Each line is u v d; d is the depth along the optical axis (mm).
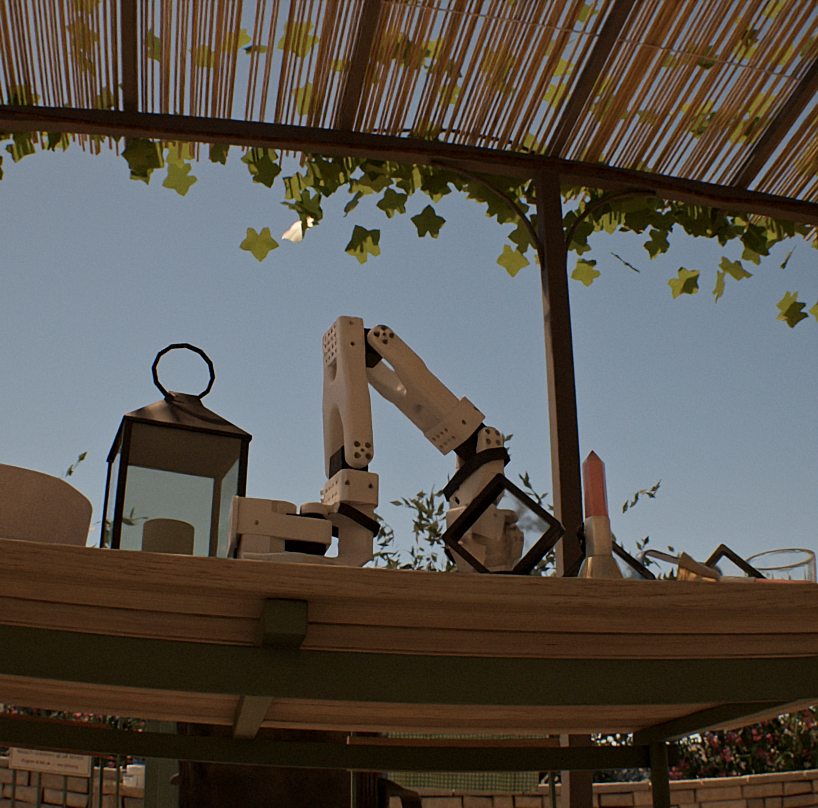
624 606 737
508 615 756
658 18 2570
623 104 2885
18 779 6482
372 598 708
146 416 979
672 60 2707
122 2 2438
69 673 704
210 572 691
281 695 729
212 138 2862
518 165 2991
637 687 779
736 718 1245
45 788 6504
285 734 2417
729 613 766
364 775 2362
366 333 946
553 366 2737
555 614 754
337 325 934
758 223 3451
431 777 5580
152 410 997
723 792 7357
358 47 2620
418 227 2968
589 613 753
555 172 3001
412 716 1330
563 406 2694
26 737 1347
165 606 746
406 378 939
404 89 2844
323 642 857
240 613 760
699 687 788
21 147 2840
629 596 739
